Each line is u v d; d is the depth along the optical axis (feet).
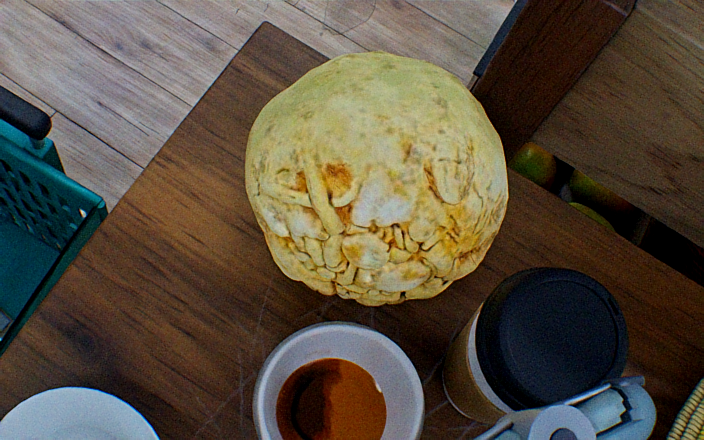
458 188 1.095
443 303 1.408
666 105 1.360
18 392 1.208
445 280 1.242
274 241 1.177
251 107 1.500
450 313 1.402
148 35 4.582
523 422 0.517
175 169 1.421
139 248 1.349
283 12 4.816
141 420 1.143
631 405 0.539
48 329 1.261
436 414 1.322
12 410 1.112
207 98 1.491
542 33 1.343
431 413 1.321
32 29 4.460
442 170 1.087
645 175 1.540
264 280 1.367
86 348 1.261
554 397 1.011
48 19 4.506
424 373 1.349
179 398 1.256
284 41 1.574
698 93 1.295
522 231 1.495
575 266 1.485
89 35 4.511
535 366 1.031
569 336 1.054
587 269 1.487
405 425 1.152
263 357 1.311
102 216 2.774
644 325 1.459
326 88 1.143
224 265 1.365
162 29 4.615
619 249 1.517
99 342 1.269
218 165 1.440
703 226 1.564
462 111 1.149
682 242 4.150
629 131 1.466
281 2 4.844
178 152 1.436
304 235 1.125
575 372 1.035
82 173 4.162
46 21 4.498
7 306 3.605
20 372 1.222
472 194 1.134
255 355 1.310
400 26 4.928
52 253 3.756
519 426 0.517
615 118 1.459
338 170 1.096
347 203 1.088
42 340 1.251
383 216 1.097
